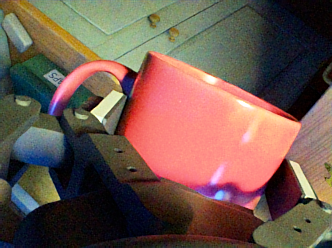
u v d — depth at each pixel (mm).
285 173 161
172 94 134
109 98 142
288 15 1231
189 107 132
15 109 101
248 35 1070
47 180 969
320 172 619
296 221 101
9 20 865
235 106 130
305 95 1441
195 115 132
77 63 852
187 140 135
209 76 201
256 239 79
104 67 167
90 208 79
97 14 916
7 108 100
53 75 892
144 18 973
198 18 1035
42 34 863
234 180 143
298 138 601
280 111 187
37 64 899
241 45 1032
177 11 1023
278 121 138
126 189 79
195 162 137
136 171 89
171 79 134
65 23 861
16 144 108
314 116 553
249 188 150
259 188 156
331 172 592
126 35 903
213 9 1084
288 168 159
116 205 84
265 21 1143
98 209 80
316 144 586
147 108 141
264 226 86
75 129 106
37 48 921
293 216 103
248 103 130
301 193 138
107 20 915
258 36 1084
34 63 898
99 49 849
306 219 105
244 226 99
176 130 135
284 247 81
